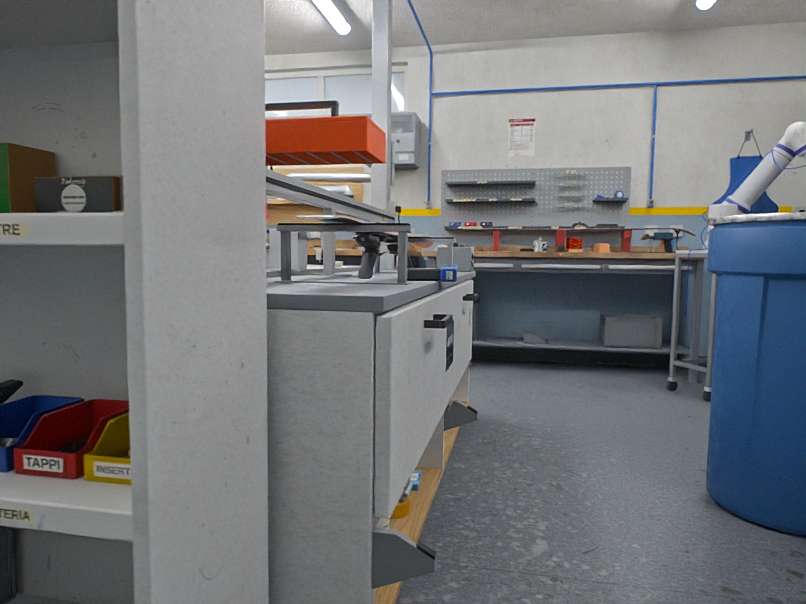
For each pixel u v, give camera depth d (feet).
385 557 3.609
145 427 2.394
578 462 8.065
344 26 14.103
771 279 5.913
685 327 15.161
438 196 16.193
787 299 5.822
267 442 3.555
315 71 16.921
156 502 2.471
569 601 4.786
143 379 2.377
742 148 14.554
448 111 15.950
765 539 5.894
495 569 5.265
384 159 3.928
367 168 16.539
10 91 3.709
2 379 3.901
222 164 2.929
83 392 3.779
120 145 3.581
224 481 3.043
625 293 15.395
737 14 13.680
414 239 8.235
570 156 15.399
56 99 3.646
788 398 5.873
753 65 14.356
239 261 3.135
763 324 5.993
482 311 16.202
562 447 8.699
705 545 5.755
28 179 3.461
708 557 5.523
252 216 3.270
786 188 14.426
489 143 15.796
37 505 2.552
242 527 3.260
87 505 2.522
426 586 4.980
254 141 3.267
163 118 2.441
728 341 6.342
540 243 13.838
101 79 3.571
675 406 11.221
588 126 15.248
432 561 3.549
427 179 16.217
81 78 3.599
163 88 2.435
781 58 14.221
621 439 9.120
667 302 15.202
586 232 15.421
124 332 3.681
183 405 2.649
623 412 10.735
